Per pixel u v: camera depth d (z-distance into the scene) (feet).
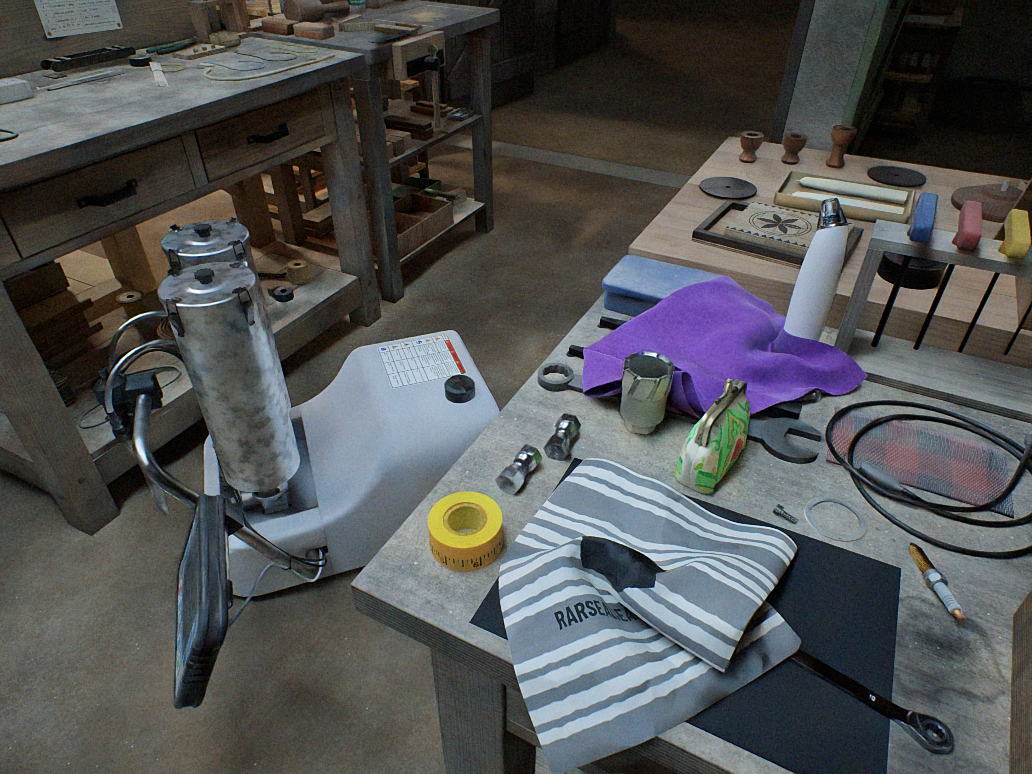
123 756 4.204
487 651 1.719
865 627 1.781
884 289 3.178
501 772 2.401
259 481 4.597
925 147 13.068
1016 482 2.172
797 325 2.569
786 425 2.370
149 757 4.199
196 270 4.079
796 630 1.771
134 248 7.327
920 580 1.902
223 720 4.373
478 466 2.235
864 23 9.244
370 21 7.712
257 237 8.031
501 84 14.729
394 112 9.062
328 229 8.817
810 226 3.496
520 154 12.621
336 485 5.024
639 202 10.960
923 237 2.263
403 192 9.977
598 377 2.489
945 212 3.866
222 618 3.244
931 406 2.475
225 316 3.868
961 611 1.827
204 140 5.402
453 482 2.177
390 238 7.958
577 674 1.636
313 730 4.324
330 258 7.923
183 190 5.362
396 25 7.475
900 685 1.662
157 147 5.077
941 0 16.248
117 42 6.272
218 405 4.195
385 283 8.302
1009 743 1.561
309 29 6.923
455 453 4.880
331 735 4.300
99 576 5.227
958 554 1.975
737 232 3.449
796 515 2.082
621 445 2.321
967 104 15.286
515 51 14.749
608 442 2.332
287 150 6.169
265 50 6.539
